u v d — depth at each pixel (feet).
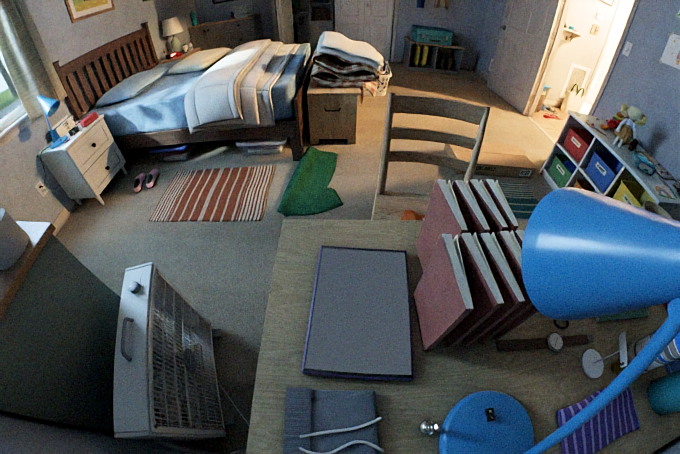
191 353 2.666
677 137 2.983
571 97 9.124
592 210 0.501
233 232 5.085
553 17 6.057
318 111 6.456
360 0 10.817
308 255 1.751
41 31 3.602
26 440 0.754
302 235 1.867
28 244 1.420
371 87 6.372
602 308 0.454
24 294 1.286
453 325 0.993
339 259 1.676
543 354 1.196
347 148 7.011
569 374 1.082
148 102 5.399
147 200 5.811
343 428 1.026
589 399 0.923
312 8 12.884
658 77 3.159
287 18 11.097
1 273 1.206
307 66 8.086
